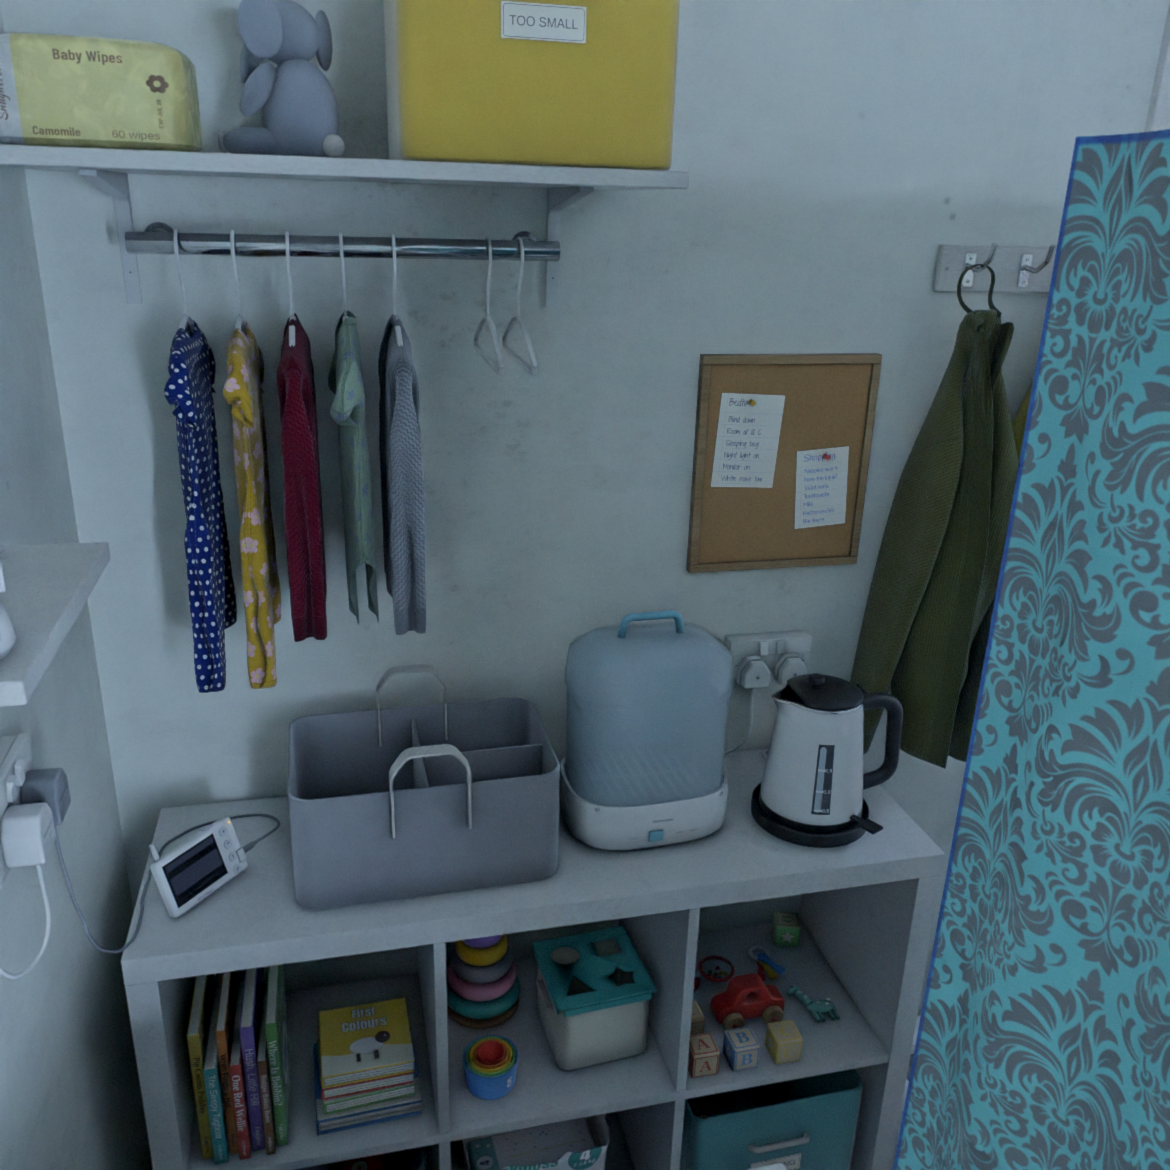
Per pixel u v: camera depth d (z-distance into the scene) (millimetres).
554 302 1488
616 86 1121
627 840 1500
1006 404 1608
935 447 1615
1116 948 603
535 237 1454
